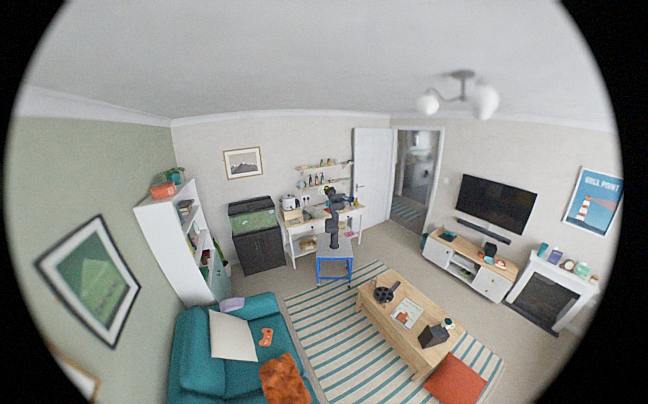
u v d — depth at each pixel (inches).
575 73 8.34
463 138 73.33
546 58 9.46
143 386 14.66
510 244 55.63
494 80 22.32
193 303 46.52
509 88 23.72
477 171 69.51
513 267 49.95
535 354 24.24
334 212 70.22
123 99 23.41
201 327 33.78
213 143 76.12
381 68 27.65
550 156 37.13
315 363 46.17
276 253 91.91
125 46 10.10
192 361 24.35
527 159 46.30
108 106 22.86
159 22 9.17
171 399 16.54
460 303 58.90
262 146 87.12
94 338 11.44
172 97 32.47
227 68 23.96
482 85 17.53
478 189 68.31
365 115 108.07
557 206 36.00
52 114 10.76
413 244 107.62
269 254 90.16
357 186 114.00
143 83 20.24
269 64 25.06
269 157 90.43
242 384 29.30
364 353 48.18
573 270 25.88
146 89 23.07
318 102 67.88
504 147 55.01
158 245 37.59
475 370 30.94
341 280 85.37
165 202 36.22
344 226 118.70
